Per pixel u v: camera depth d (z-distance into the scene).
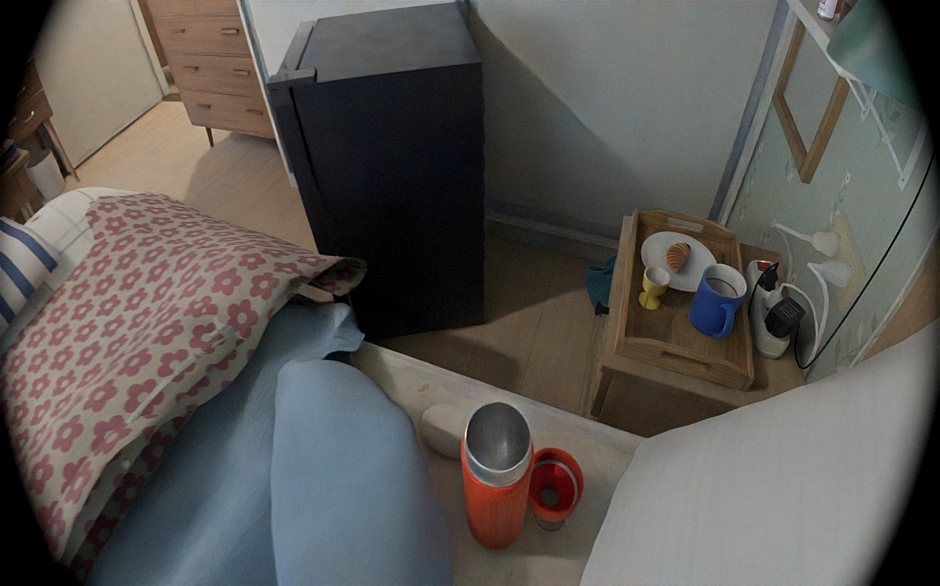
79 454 0.533
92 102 2.511
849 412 0.299
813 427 0.317
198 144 2.546
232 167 2.335
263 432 0.669
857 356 0.565
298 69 0.994
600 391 0.808
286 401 0.626
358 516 0.495
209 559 0.516
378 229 1.208
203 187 2.220
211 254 0.900
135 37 2.720
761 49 1.122
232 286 0.793
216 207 2.092
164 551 0.550
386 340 1.519
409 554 0.470
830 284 0.704
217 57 2.004
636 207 1.585
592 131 1.475
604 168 1.541
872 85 0.261
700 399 0.713
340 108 0.979
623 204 1.598
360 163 1.074
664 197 1.518
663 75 1.277
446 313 1.473
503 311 1.586
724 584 0.304
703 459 0.398
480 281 1.403
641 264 0.899
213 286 0.787
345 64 0.995
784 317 0.702
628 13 1.210
